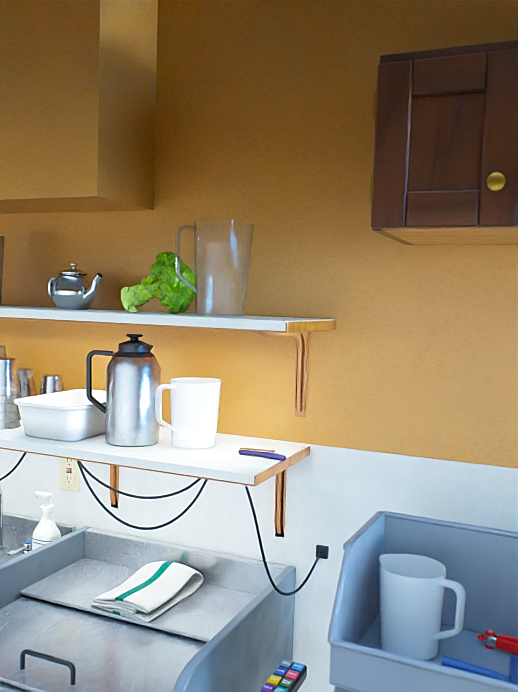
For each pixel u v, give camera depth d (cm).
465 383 148.7
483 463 148.1
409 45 149.6
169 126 174.1
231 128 167.4
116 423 154.6
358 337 157.6
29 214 193.3
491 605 128.3
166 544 177.3
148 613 152.8
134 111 167.1
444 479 151.3
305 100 159.6
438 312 150.2
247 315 168.3
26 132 162.6
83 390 184.1
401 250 152.6
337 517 161.6
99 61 153.6
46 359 193.6
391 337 154.6
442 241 141.4
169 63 173.2
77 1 155.0
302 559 165.7
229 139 167.7
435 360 151.0
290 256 163.1
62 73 157.6
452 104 117.0
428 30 147.8
